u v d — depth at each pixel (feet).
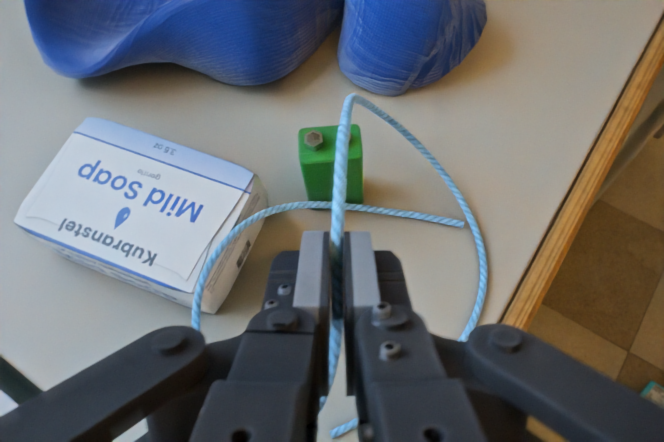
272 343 0.287
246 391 0.229
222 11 0.822
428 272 0.781
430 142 0.877
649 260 3.877
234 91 0.939
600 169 0.842
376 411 0.228
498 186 0.837
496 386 0.271
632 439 0.226
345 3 0.892
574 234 0.802
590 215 4.049
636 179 4.164
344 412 0.702
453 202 0.828
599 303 3.757
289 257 0.413
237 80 0.888
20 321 0.774
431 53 0.853
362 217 0.823
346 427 0.684
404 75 0.869
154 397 0.258
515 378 0.261
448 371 0.290
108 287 0.791
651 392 3.372
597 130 0.874
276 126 0.903
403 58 0.844
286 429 0.209
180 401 0.275
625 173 4.191
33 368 0.744
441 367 0.269
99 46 0.921
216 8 0.820
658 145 4.287
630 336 3.650
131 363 0.271
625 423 0.234
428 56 0.847
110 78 0.963
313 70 0.952
